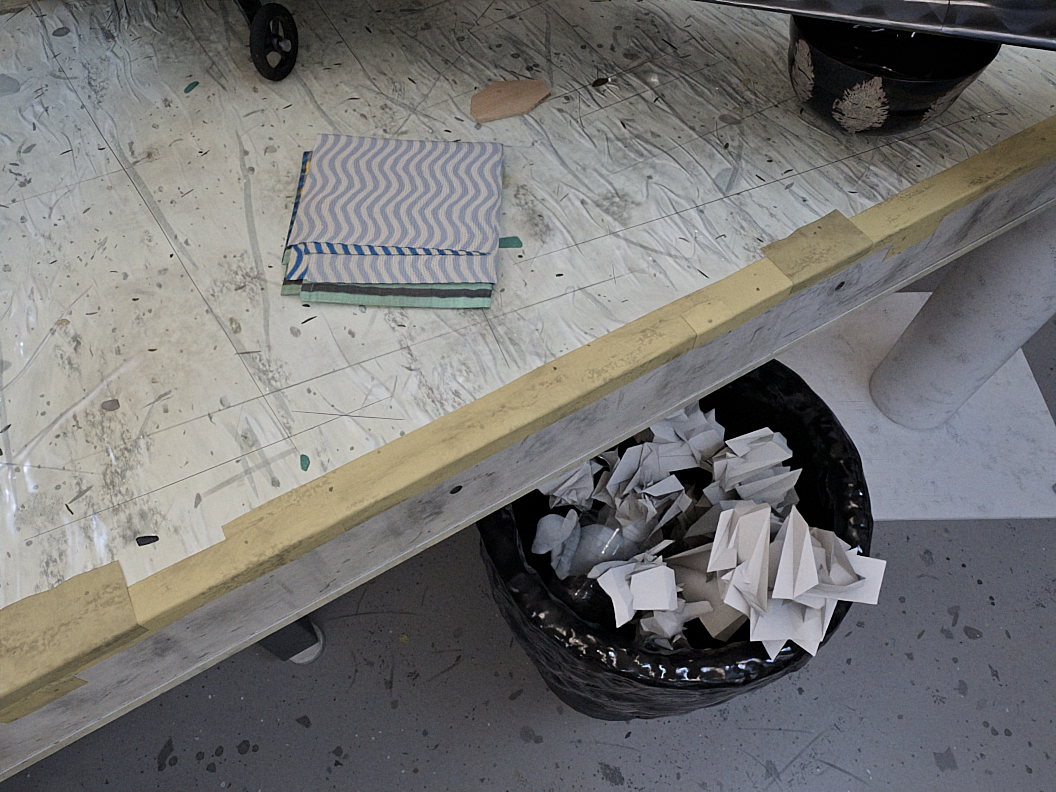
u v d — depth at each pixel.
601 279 0.510
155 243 0.531
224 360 0.477
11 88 0.626
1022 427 1.383
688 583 0.666
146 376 0.471
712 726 1.128
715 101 0.609
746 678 0.586
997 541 1.279
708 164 0.569
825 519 0.697
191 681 1.169
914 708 1.139
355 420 0.452
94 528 0.417
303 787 1.090
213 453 0.441
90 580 0.400
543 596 0.619
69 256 0.525
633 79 0.625
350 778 1.095
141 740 1.125
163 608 0.392
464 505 0.504
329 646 1.196
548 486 0.735
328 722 1.136
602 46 0.649
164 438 0.447
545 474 0.538
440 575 1.256
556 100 0.612
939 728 1.124
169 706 1.150
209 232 0.536
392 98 0.615
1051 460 1.346
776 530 0.623
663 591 0.616
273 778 1.096
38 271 0.518
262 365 0.474
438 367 0.472
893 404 1.364
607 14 0.676
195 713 1.145
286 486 0.429
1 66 0.643
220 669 1.179
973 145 0.578
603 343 0.480
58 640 0.383
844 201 0.547
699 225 0.536
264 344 0.483
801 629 0.581
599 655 0.593
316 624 1.215
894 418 1.384
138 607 0.392
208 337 0.486
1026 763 1.098
